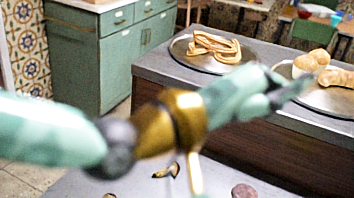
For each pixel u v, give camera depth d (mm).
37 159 208
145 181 677
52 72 2205
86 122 227
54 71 2190
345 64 951
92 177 238
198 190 238
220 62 832
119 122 246
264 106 281
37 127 202
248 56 893
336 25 2670
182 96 263
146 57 822
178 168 686
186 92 273
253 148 728
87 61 1999
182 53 855
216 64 817
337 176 663
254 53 915
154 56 834
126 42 2186
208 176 713
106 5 1818
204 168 734
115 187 653
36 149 203
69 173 672
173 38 972
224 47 891
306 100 701
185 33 1027
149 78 776
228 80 287
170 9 2699
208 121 277
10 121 193
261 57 919
